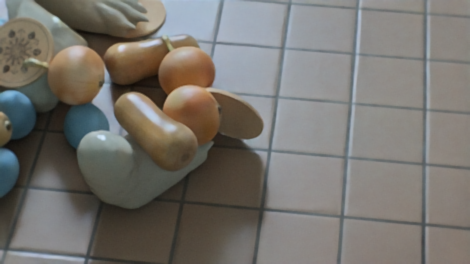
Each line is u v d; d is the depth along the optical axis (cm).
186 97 135.8
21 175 142.6
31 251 134.3
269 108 150.5
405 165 143.3
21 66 146.4
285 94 152.3
